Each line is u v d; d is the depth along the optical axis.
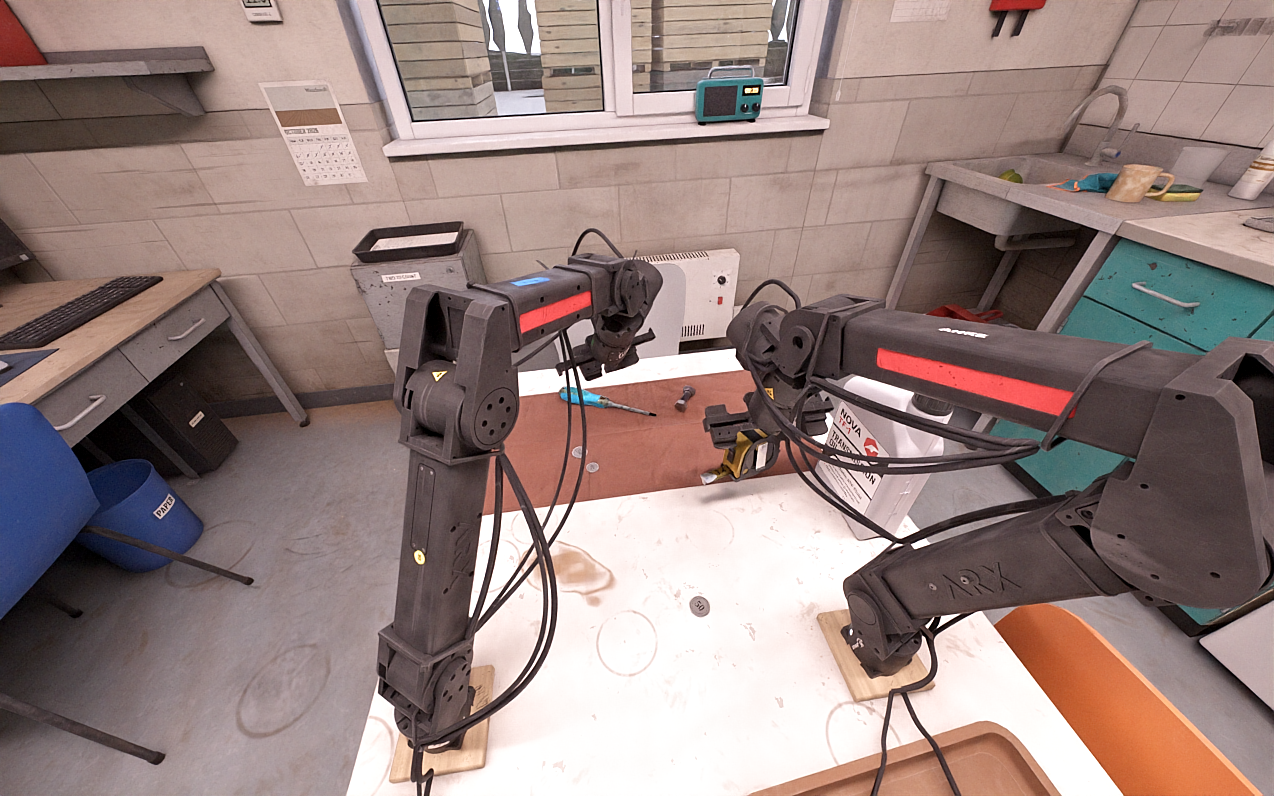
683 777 0.432
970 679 0.489
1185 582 0.218
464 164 1.543
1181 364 0.224
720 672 0.503
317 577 1.397
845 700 0.478
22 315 1.306
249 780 1.007
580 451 0.782
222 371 1.894
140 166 1.413
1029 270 2.012
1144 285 1.136
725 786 0.426
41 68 1.053
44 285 1.484
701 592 0.577
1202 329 1.039
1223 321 1.003
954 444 1.755
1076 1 1.508
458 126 1.542
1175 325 1.085
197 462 1.704
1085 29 1.565
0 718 1.121
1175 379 0.206
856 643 0.487
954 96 1.639
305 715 1.103
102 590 1.387
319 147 1.450
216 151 1.418
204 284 1.492
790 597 0.568
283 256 1.643
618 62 1.478
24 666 1.217
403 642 0.386
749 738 0.454
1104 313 1.229
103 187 1.433
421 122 1.527
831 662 0.507
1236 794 0.375
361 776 0.441
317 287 1.732
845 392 0.367
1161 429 0.207
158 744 1.066
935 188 1.754
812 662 0.508
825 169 1.736
